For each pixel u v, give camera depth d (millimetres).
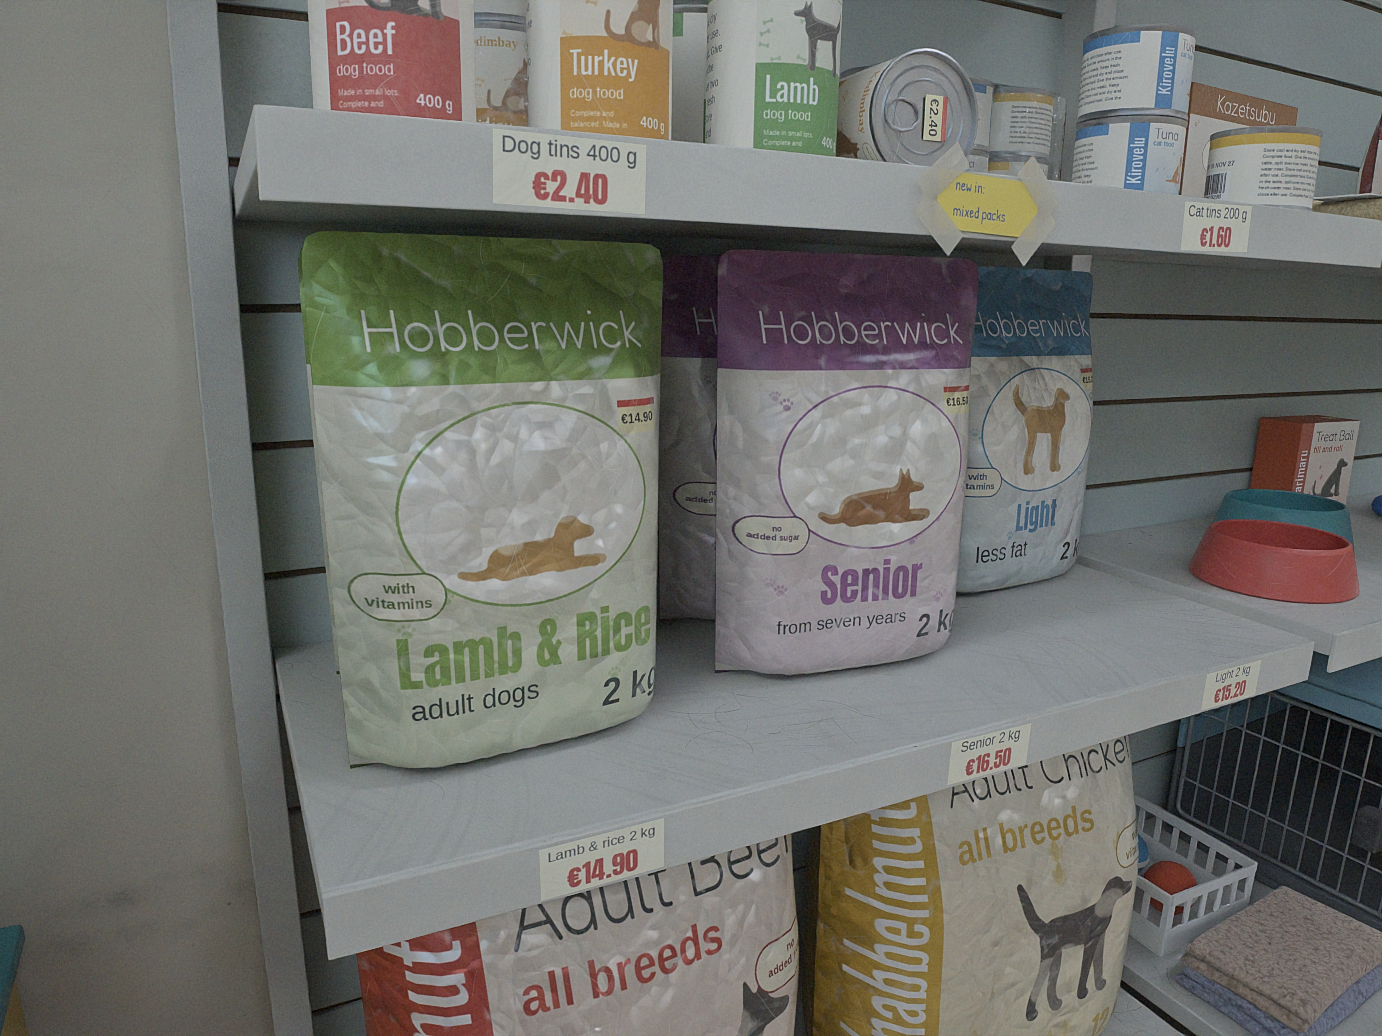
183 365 669
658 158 421
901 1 846
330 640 740
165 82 626
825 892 804
